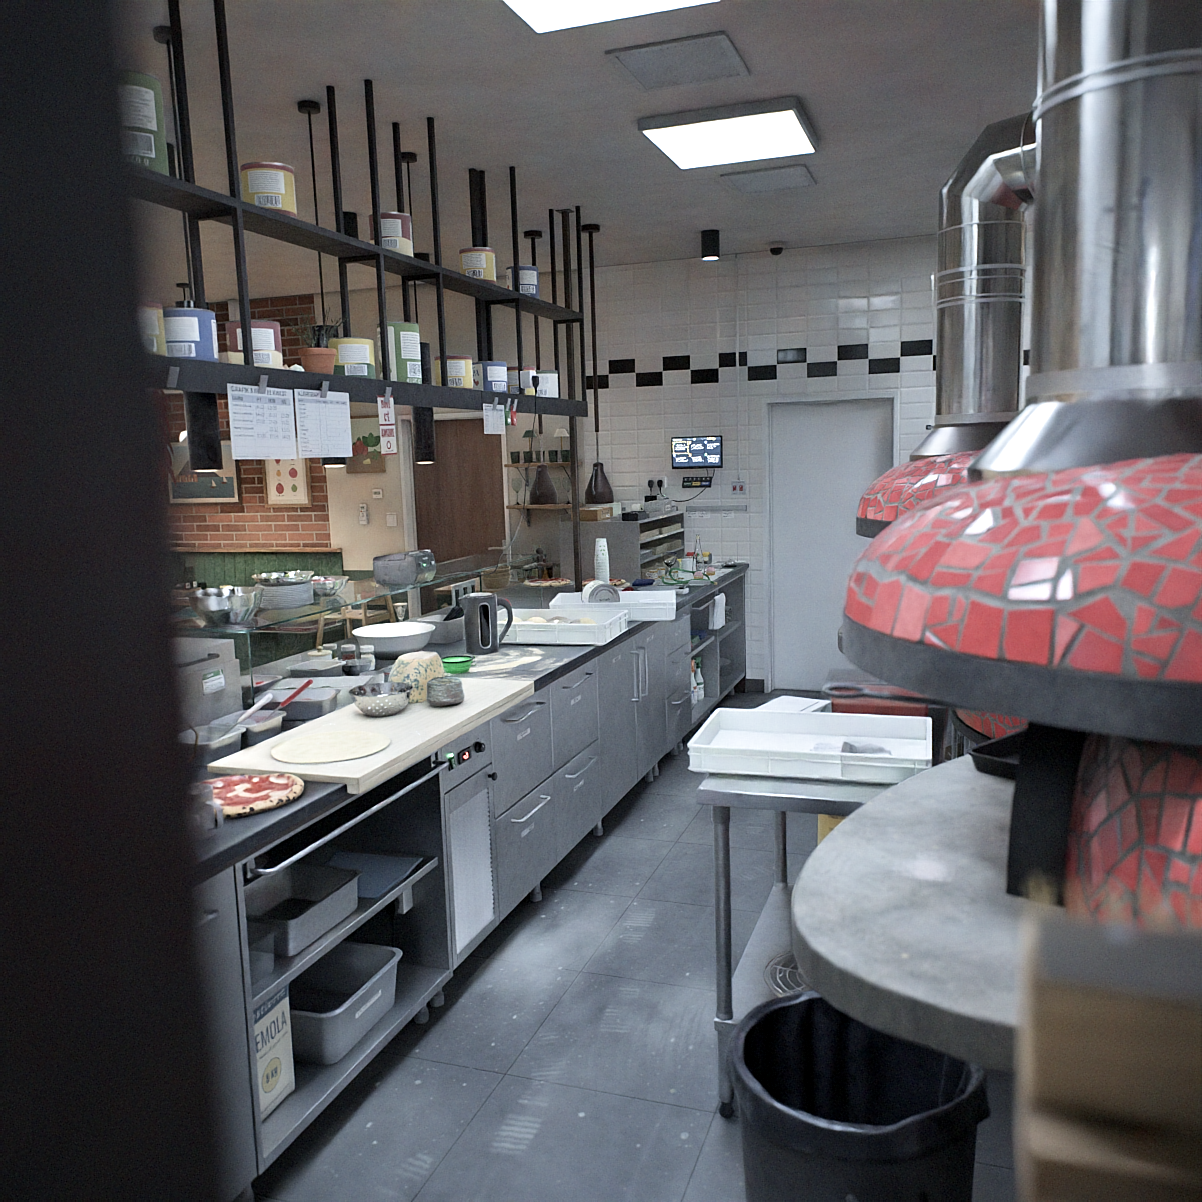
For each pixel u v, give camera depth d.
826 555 7.192
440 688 3.237
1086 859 1.281
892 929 1.355
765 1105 1.788
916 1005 1.191
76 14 0.117
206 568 8.787
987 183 3.352
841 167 4.919
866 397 6.842
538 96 3.815
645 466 7.417
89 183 0.119
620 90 3.779
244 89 3.665
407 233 3.866
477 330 4.829
